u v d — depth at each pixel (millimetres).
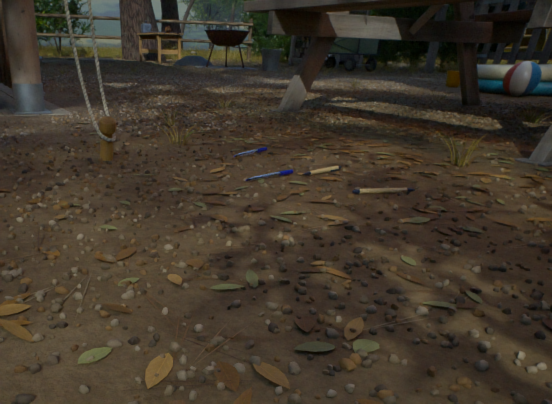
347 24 2273
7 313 543
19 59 1985
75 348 484
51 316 538
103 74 4803
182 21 10785
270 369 461
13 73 2023
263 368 463
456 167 1278
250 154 1402
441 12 7020
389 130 1880
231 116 2141
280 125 1942
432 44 7225
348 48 6970
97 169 1175
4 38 2182
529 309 589
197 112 2228
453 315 570
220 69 6738
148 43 9568
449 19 7749
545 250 757
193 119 2023
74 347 483
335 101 2896
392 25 2374
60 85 3457
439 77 6179
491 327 535
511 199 1035
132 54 9661
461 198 1019
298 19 2166
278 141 1608
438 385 447
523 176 1229
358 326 536
